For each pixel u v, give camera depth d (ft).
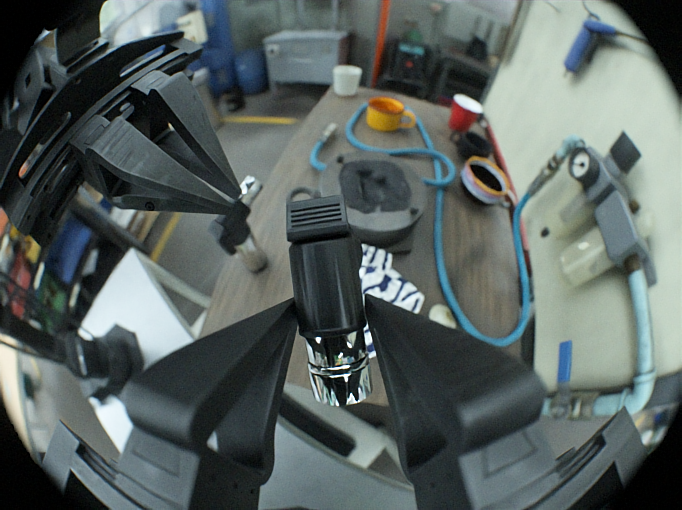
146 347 1.181
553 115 0.791
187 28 3.645
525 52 0.889
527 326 1.247
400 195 1.133
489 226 1.372
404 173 1.213
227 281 1.122
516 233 1.145
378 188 1.202
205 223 4.692
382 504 0.808
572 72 0.458
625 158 0.261
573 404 0.359
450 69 5.942
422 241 1.286
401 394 0.201
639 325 0.195
